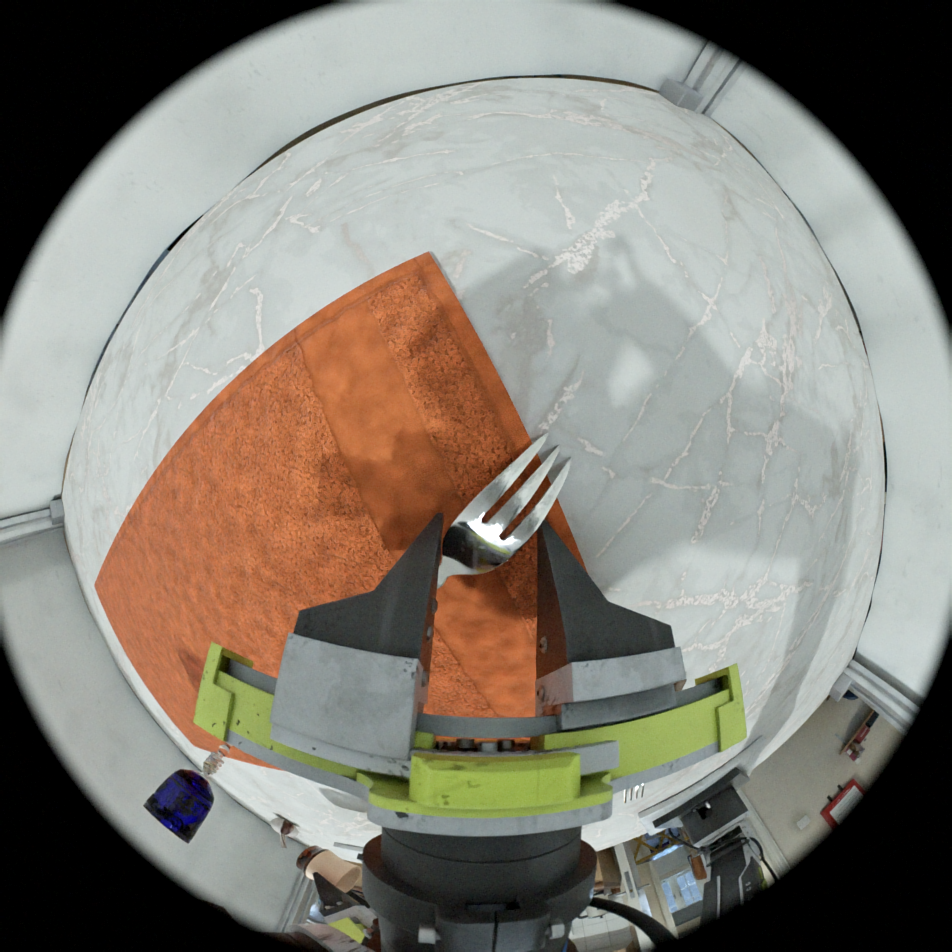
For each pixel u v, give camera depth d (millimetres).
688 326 121
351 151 110
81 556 165
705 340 122
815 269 100
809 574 134
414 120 104
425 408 126
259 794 198
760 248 107
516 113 101
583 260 120
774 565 134
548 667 83
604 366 126
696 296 118
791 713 158
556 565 98
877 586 127
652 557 135
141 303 123
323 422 128
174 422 135
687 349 123
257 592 140
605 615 80
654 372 125
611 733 59
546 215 117
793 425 123
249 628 143
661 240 115
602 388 127
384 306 121
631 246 117
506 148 109
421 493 130
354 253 122
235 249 120
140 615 155
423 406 126
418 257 118
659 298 120
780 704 153
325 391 126
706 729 53
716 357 122
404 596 83
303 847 241
